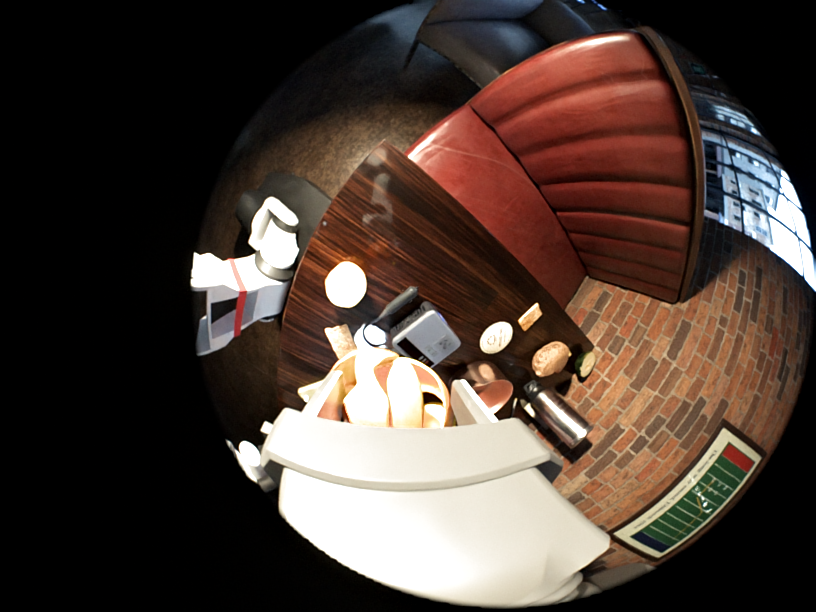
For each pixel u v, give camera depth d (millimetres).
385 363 133
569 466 730
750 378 295
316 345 251
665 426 554
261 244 282
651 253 619
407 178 251
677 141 204
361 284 252
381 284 299
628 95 181
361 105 430
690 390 552
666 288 736
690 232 418
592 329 1058
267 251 190
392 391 88
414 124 661
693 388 545
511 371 623
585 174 505
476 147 532
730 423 279
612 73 147
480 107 411
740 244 520
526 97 322
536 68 215
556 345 638
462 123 461
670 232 461
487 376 451
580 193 600
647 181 379
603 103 241
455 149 501
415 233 300
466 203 612
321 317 246
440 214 310
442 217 315
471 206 627
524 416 882
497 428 61
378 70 320
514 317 521
